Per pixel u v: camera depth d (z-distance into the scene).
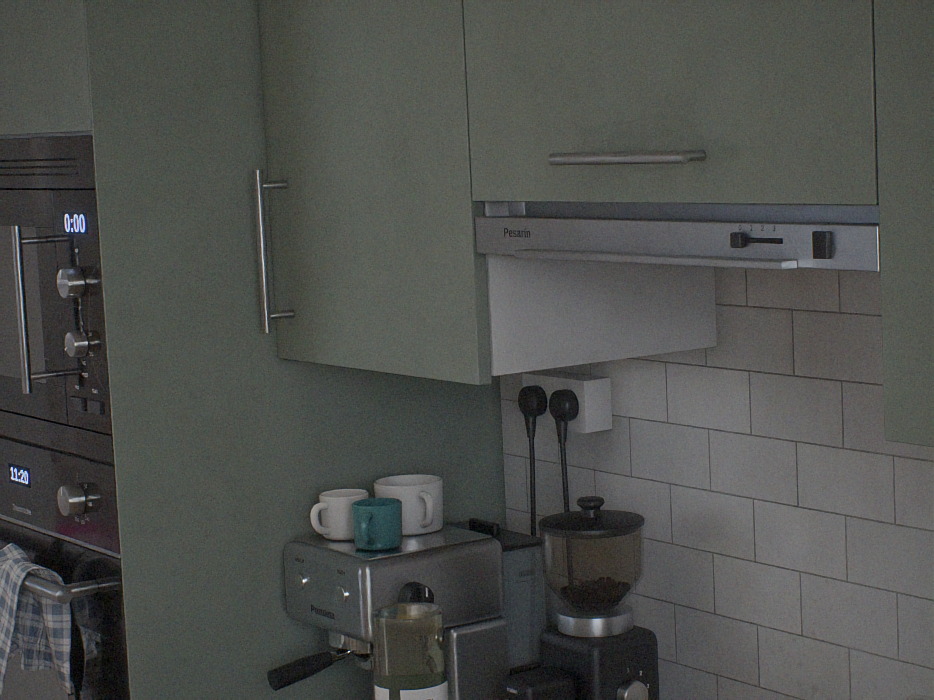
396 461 2.751
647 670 2.471
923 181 1.713
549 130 2.124
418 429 2.768
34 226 2.652
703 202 1.940
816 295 2.317
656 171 1.991
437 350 2.335
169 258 2.545
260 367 2.626
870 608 2.297
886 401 1.773
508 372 2.294
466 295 2.277
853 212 1.848
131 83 2.502
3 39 2.673
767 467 2.412
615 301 2.373
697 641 2.548
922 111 1.706
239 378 2.610
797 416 2.362
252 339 2.617
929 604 2.224
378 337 2.435
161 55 2.522
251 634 2.644
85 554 2.624
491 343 2.282
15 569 2.664
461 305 2.287
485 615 2.566
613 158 1.973
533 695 2.413
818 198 1.815
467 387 2.808
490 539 2.574
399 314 2.392
